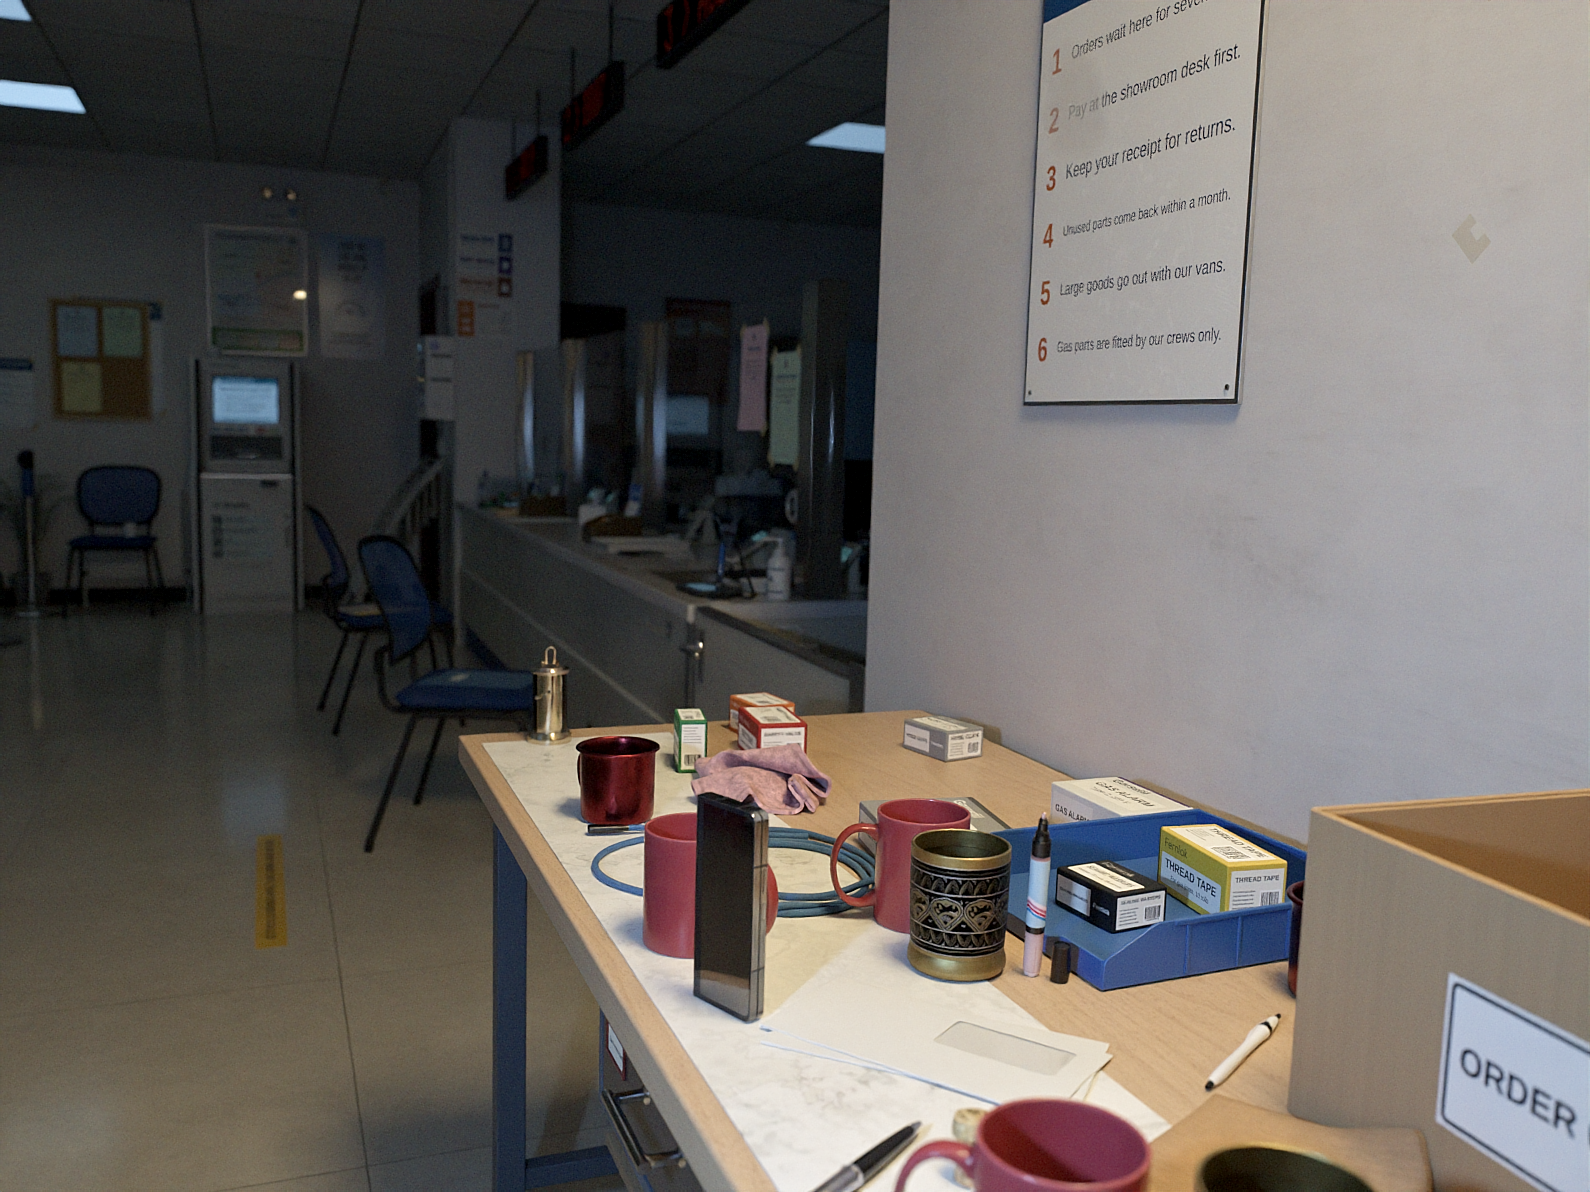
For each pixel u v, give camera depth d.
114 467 8.312
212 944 3.100
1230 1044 0.950
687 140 7.379
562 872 1.272
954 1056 0.908
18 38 5.728
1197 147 1.461
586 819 1.422
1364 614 1.259
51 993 2.816
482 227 7.072
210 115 7.085
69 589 8.394
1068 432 1.715
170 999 2.804
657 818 1.117
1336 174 1.282
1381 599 1.239
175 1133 2.285
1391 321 1.223
